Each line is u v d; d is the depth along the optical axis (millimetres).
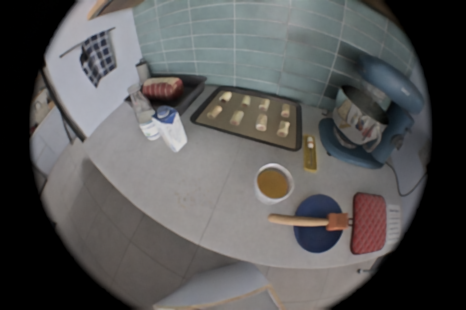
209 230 237
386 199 203
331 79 417
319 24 297
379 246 106
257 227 240
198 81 617
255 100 552
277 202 267
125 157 361
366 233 157
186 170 341
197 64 589
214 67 576
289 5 292
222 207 275
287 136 412
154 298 368
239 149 388
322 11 257
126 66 561
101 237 652
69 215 627
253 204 278
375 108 279
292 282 530
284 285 524
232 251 205
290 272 606
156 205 268
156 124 318
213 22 421
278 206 271
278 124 450
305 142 394
